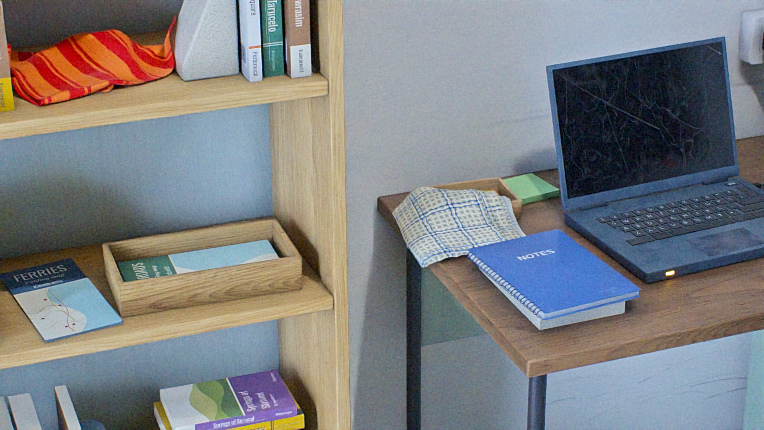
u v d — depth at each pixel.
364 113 2.355
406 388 2.510
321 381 2.231
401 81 2.356
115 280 2.055
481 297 2.097
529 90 2.442
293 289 2.118
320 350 2.211
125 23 2.145
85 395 2.354
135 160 2.231
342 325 2.122
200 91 1.940
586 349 1.969
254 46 1.952
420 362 2.482
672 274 2.139
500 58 2.401
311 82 1.967
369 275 2.473
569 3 2.405
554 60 2.436
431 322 2.468
